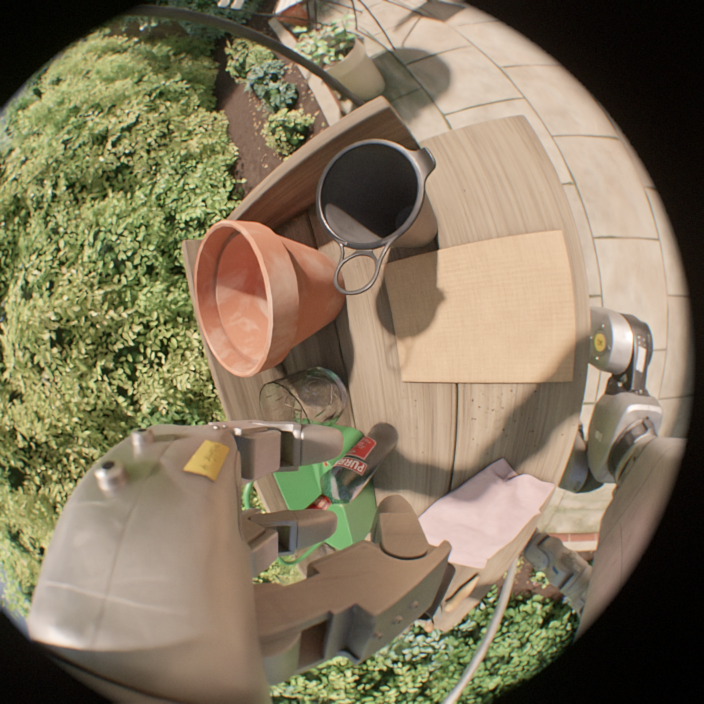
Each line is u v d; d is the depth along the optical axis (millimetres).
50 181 559
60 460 904
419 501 254
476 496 188
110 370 1042
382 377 251
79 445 946
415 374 216
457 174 124
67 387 846
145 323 1133
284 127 833
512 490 147
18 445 602
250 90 915
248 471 84
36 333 640
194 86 937
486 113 337
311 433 117
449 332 179
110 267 959
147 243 1065
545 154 56
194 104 1110
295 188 189
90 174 776
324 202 126
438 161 129
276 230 295
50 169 496
